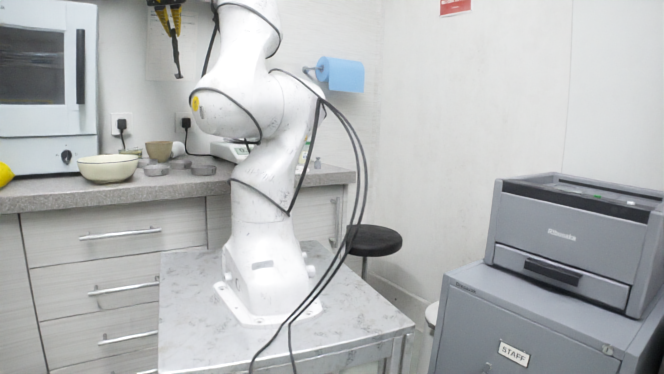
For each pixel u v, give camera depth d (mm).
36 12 753
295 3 1661
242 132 563
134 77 1321
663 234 618
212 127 533
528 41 1296
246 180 597
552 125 1258
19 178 836
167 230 913
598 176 1130
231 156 1196
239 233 614
